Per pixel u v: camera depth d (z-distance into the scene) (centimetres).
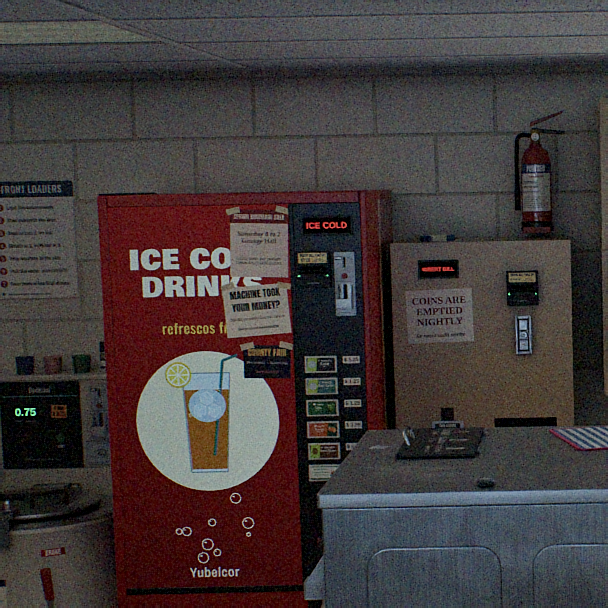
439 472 278.8
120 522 461.6
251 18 356.2
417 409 491.3
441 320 488.4
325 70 517.3
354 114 518.9
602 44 448.9
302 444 459.8
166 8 337.0
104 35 395.7
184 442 459.7
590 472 276.1
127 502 461.4
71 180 520.0
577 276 525.6
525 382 490.8
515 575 263.5
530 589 263.8
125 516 461.8
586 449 297.7
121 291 454.7
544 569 263.0
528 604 264.1
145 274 454.2
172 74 516.7
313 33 395.9
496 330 489.0
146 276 454.3
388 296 503.5
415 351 489.4
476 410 491.6
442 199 522.3
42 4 325.5
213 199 451.8
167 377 457.6
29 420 510.5
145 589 463.7
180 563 463.5
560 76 518.5
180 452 460.0
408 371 490.0
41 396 509.7
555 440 310.5
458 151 520.6
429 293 487.4
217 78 517.4
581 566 263.1
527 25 386.5
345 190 494.5
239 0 324.2
